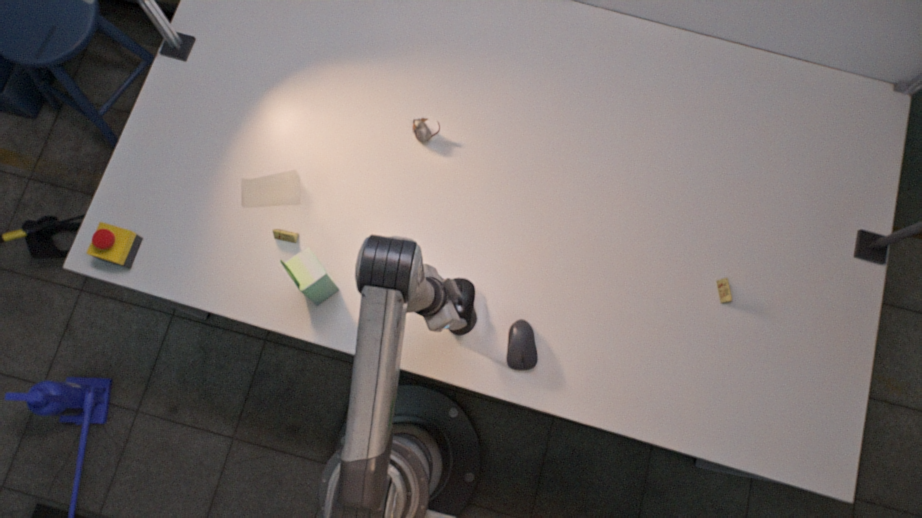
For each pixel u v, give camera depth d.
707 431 1.236
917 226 1.174
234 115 1.377
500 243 1.317
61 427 1.907
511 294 1.294
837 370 1.264
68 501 1.860
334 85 1.395
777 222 1.332
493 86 1.397
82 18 1.710
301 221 1.325
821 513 1.867
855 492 1.881
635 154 1.364
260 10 1.435
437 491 1.768
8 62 1.957
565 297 1.293
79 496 1.864
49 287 2.002
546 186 1.346
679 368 1.262
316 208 1.332
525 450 1.901
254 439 1.903
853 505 1.872
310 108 1.382
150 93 1.388
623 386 1.254
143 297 1.997
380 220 1.327
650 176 1.353
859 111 1.390
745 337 1.277
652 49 1.420
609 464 1.894
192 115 1.377
